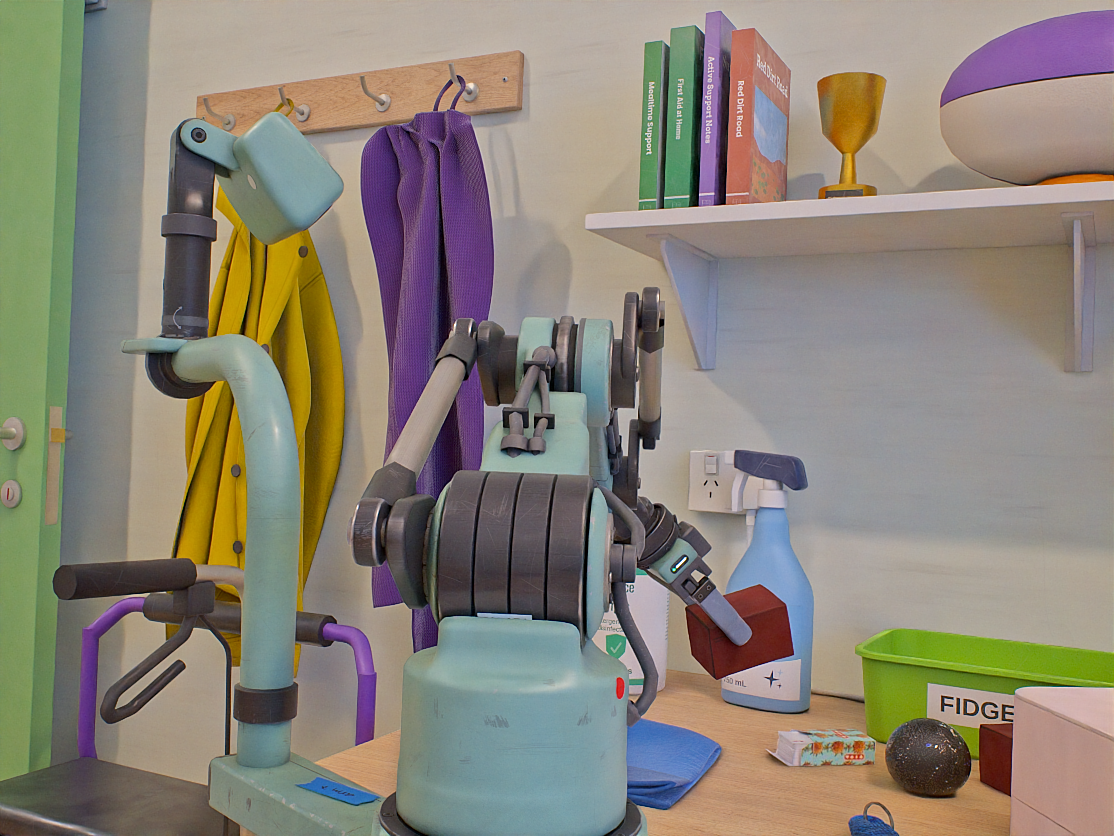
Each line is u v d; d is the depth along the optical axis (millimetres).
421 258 1456
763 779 950
